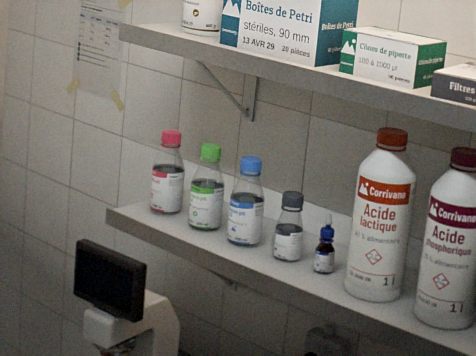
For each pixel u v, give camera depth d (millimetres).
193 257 1498
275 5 1441
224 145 1745
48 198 2065
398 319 1310
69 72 2005
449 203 1271
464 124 1203
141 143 1878
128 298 1351
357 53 1362
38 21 2064
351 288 1373
